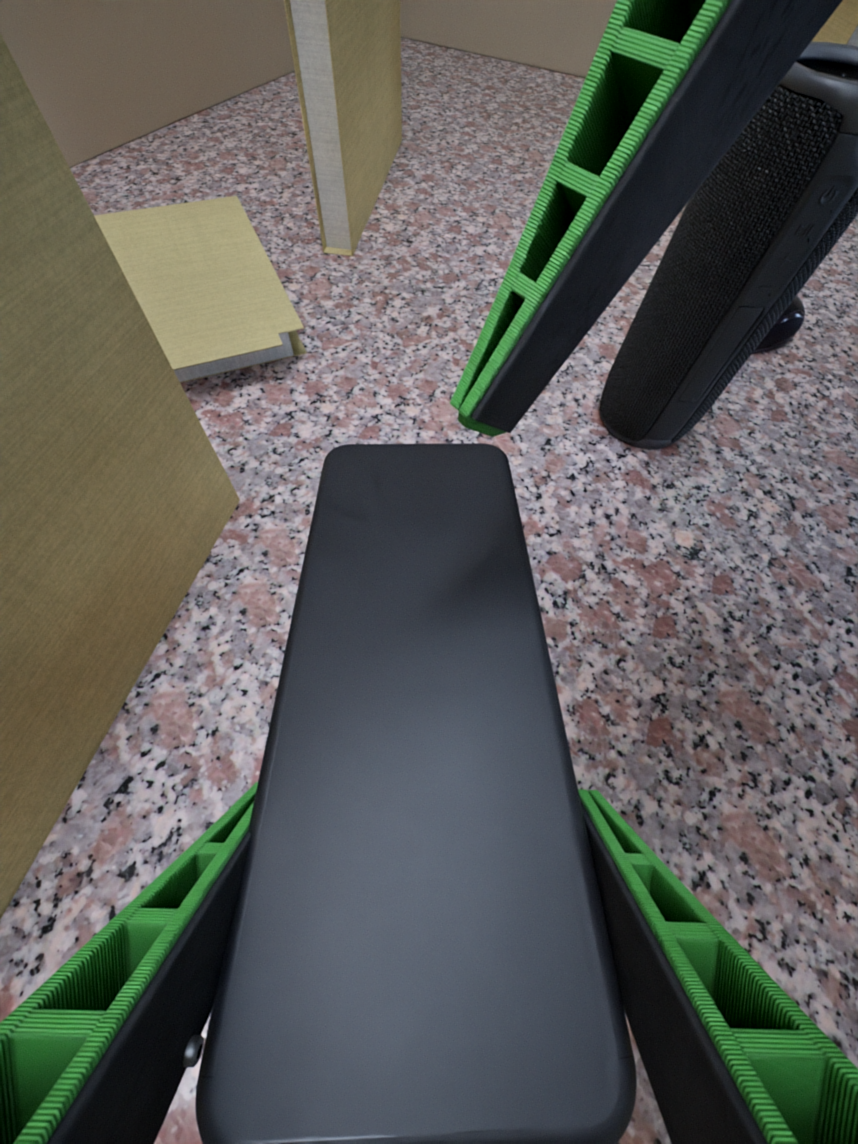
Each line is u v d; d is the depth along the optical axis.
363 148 0.426
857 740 0.231
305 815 0.071
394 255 0.444
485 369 0.061
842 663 0.252
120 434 0.180
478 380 0.062
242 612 0.249
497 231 0.479
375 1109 0.052
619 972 0.061
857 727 0.234
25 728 0.169
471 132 0.613
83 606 0.182
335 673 0.086
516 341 0.059
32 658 0.165
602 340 0.391
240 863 0.066
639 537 0.288
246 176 0.514
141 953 0.053
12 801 0.171
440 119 0.631
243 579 0.259
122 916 0.053
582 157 0.053
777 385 0.372
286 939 0.062
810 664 0.250
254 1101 0.052
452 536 0.110
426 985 0.059
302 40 0.323
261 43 0.637
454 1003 0.058
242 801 0.077
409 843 0.069
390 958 0.060
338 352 0.365
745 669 0.247
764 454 0.331
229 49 0.602
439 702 0.083
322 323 0.384
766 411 0.355
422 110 0.645
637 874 0.062
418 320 0.393
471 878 0.066
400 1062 0.054
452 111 0.649
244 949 0.061
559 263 0.054
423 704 0.083
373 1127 0.051
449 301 0.409
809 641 0.257
